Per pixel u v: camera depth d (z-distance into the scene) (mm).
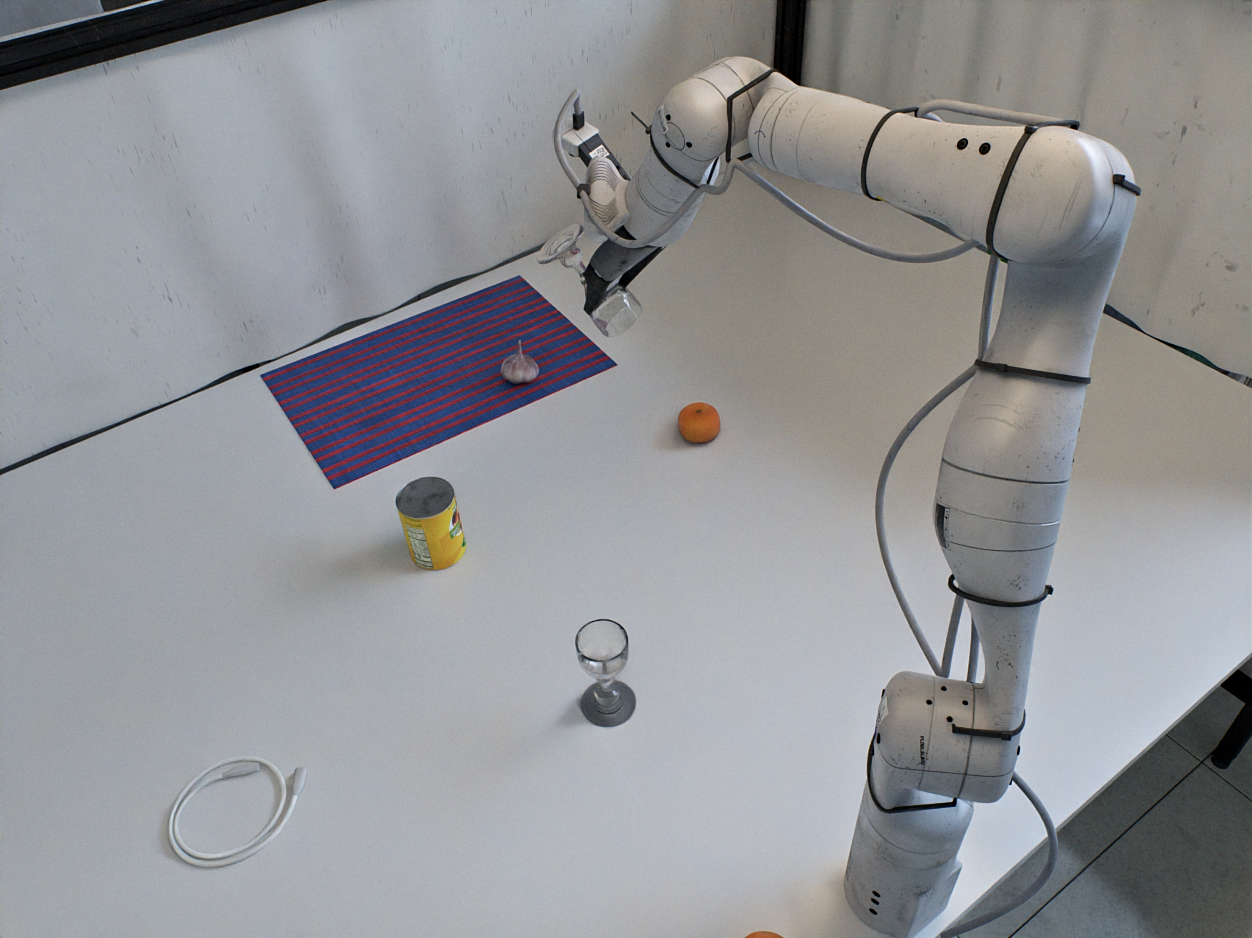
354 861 1074
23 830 1118
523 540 1392
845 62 1923
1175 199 1525
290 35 1451
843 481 1445
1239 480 1410
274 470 1518
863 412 1549
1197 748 1914
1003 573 745
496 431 1558
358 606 1323
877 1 1813
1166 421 1502
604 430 1547
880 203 1989
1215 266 1524
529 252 2352
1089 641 1230
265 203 1569
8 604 1354
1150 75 1482
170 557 1401
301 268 1668
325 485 1490
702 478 1463
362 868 1068
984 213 699
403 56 1572
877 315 1725
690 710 1187
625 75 1836
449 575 1353
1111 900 1720
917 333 1684
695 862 1056
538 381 1637
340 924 1027
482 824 1097
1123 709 1161
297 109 1517
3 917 1049
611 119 1871
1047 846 1792
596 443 1527
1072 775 1105
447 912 1031
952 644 856
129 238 1477
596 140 1061
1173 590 1279
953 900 1015
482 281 1858
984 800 797
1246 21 1336
